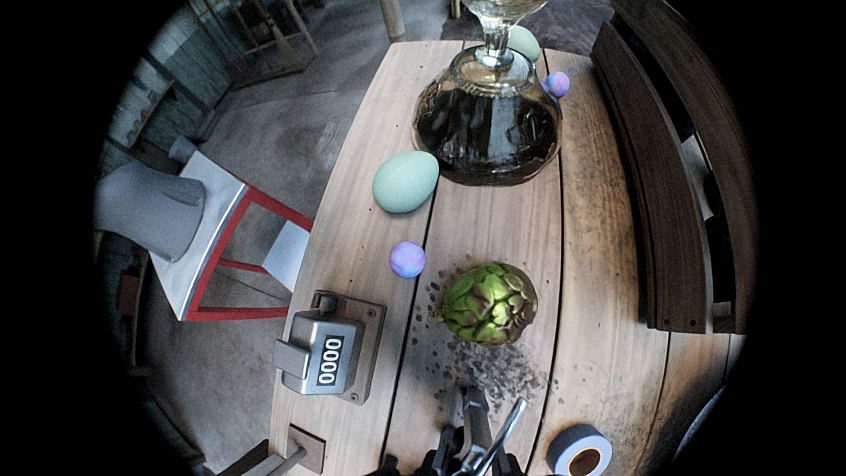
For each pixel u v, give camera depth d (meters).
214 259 0.385
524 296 0.135
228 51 1.766
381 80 0.320
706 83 0.080
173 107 1.387
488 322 0.135
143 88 0.946
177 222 0.339
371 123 0.290
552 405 0.160
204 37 1.379
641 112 0.175
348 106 1.451
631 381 0.151
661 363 0.148
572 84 0.269
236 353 1.003
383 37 1.739
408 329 0.219
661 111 0.145
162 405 0.915
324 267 0.233
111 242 0.958
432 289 0.210
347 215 0.249
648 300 0.159
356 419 0.179
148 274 1.344
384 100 0.302
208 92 1.739
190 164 0.476
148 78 0.967
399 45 0.351
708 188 0.163
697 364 0.134
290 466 0.135
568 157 0.233
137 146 1.074
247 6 1.437
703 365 0.130
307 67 1.770
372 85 0.319
